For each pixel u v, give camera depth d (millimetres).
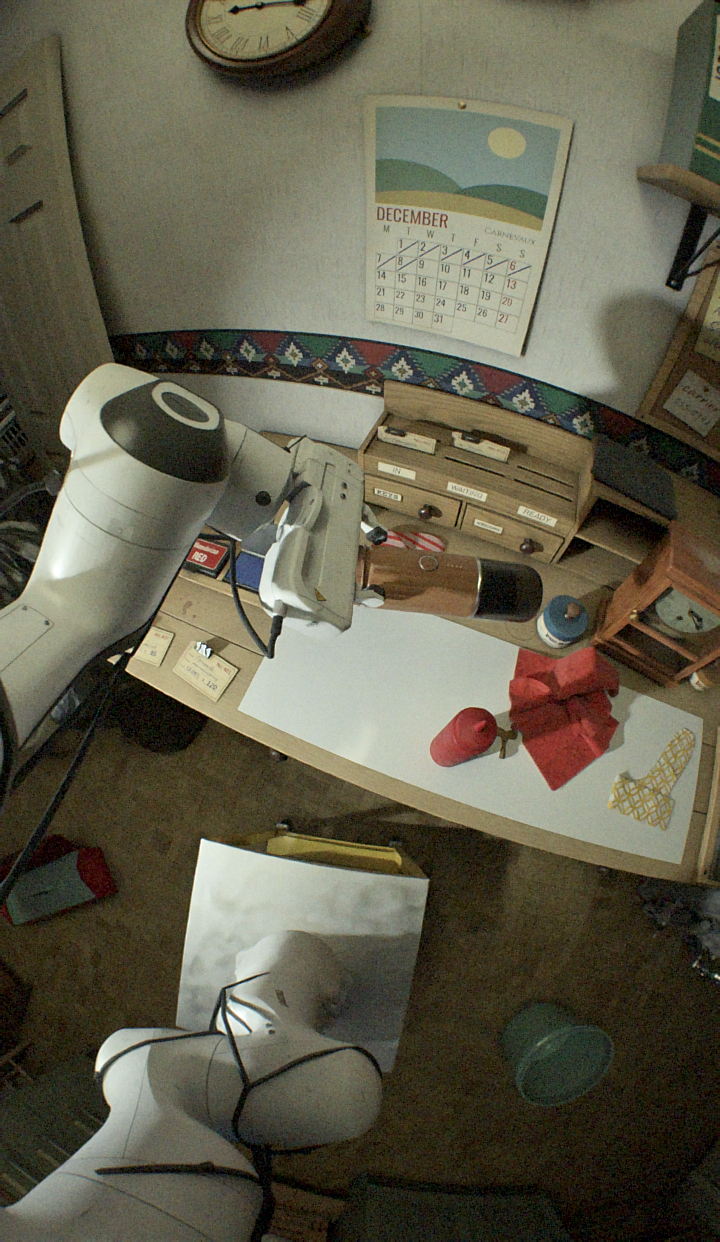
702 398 403
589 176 227
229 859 564
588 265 345
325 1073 177
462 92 178
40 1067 662
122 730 1070
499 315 474
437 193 334
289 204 406
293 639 673
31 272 476
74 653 192
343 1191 474
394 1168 545
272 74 173
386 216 390
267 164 340
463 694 619
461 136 241
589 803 528
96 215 434
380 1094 173
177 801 1250
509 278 414
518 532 677
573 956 940
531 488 633
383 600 393
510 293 435
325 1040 222
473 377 604
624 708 588
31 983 874
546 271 384
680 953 854
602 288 364
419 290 489
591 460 577
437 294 484
